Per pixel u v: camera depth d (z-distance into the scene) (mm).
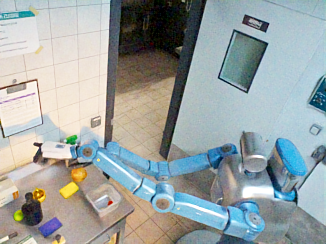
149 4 5334
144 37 5491
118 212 1644
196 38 2383
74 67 1600
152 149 3421
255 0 1888
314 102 2094
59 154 1225
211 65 2323
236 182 1443
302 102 2203
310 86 2118
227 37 2130
